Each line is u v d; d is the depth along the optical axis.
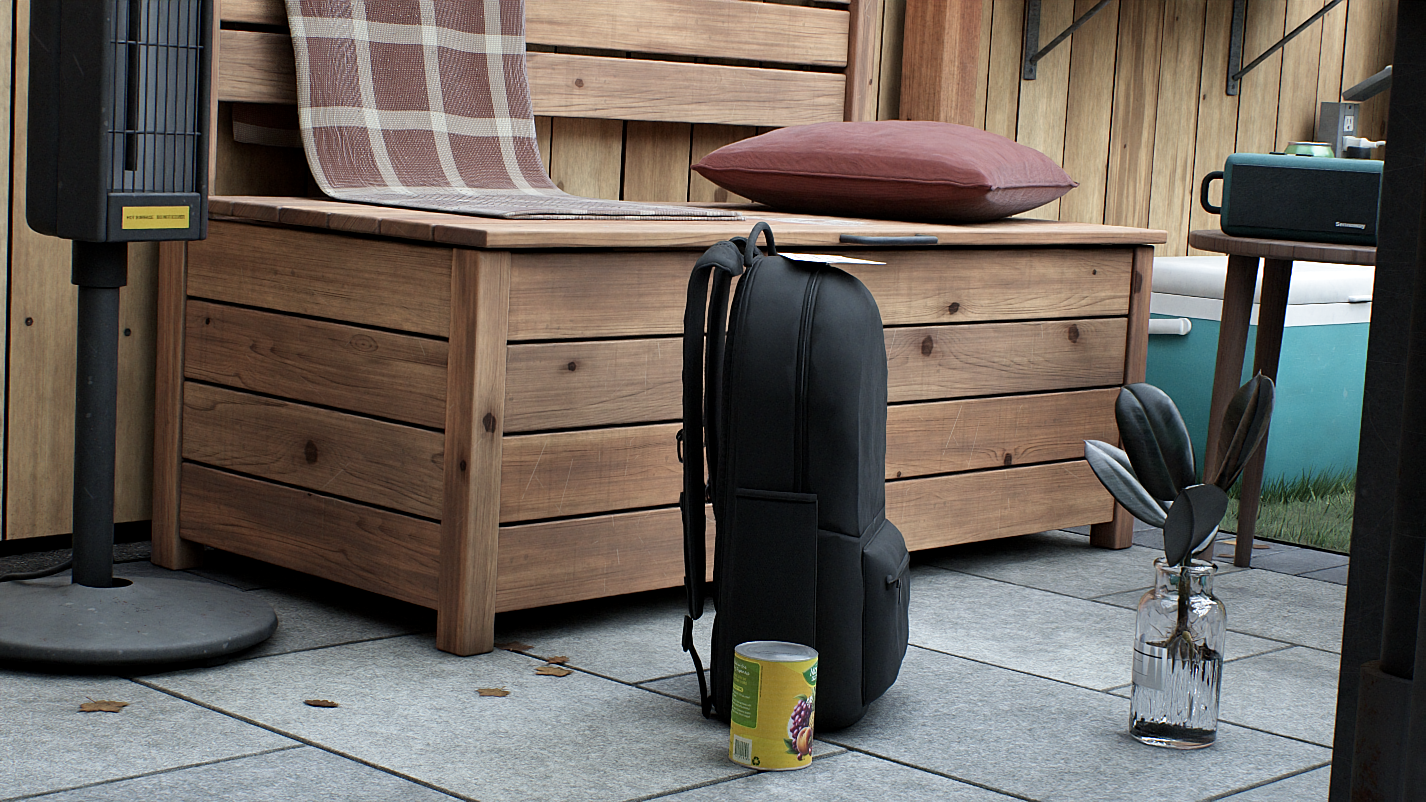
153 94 2.505
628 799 2.075
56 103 2.432
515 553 2.601
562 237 2.565
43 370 2.848
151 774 2.078
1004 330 3.181
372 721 2.282
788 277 2.322
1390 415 1.890
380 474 2.645
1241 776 2.258
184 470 2.902
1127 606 3.028
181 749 2.152
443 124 3.083
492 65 3.150
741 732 2.196
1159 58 4.427
